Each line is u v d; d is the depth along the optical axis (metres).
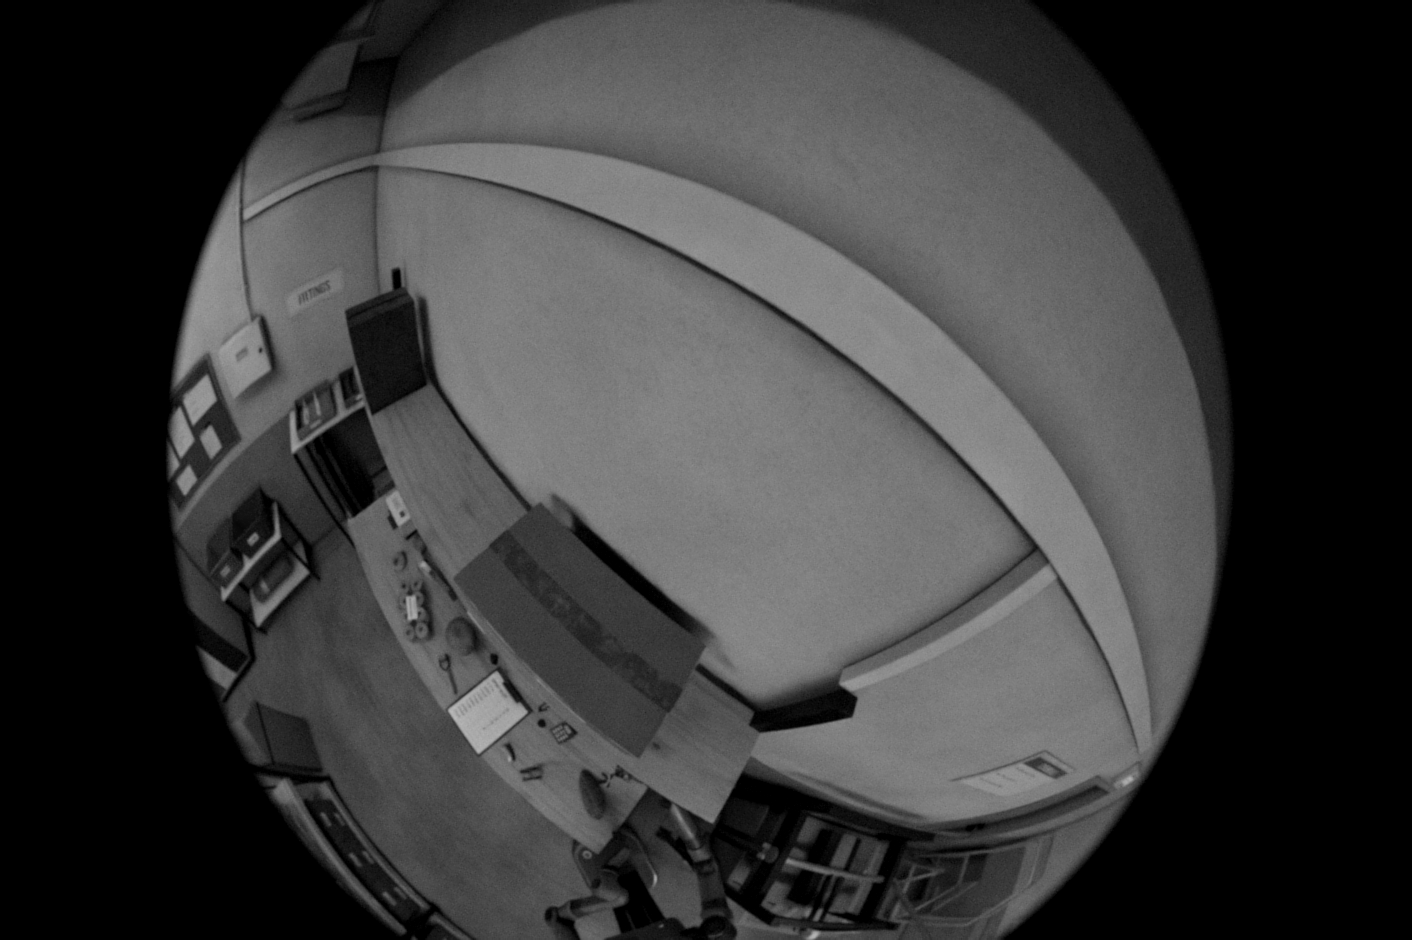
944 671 0.337
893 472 0.279
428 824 0.648
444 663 0.910
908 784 0.556
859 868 0.619
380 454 1.766
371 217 0.864
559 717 0.995
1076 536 0.149
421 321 0.813
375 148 0.596
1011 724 0.290
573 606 0.493
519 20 0.173
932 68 0.093
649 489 0.484
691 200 0.225
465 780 1.017
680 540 0.501
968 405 0.185
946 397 0.193
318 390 1.012
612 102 0.232
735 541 0.437
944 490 0.256
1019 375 0.176
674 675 0.478
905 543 0.301
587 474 0.562
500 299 0.487
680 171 0.249
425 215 0.541
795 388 0.299
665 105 0.216
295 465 0.971
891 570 0.324
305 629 0.860
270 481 0.749
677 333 0.339
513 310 0.478
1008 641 0.259
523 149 0.270
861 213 0.197
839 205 0.202
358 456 1.553
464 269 0.519
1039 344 0.154
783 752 0.784
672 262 0.302
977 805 0.456
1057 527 0.162
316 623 0.962
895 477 0.280
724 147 0.219
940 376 0.190
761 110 0.186
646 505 0.506
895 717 0.438
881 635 0.373
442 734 1.140
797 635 0.463
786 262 0.215
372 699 0.980
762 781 1.171
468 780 1.027
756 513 0.394
